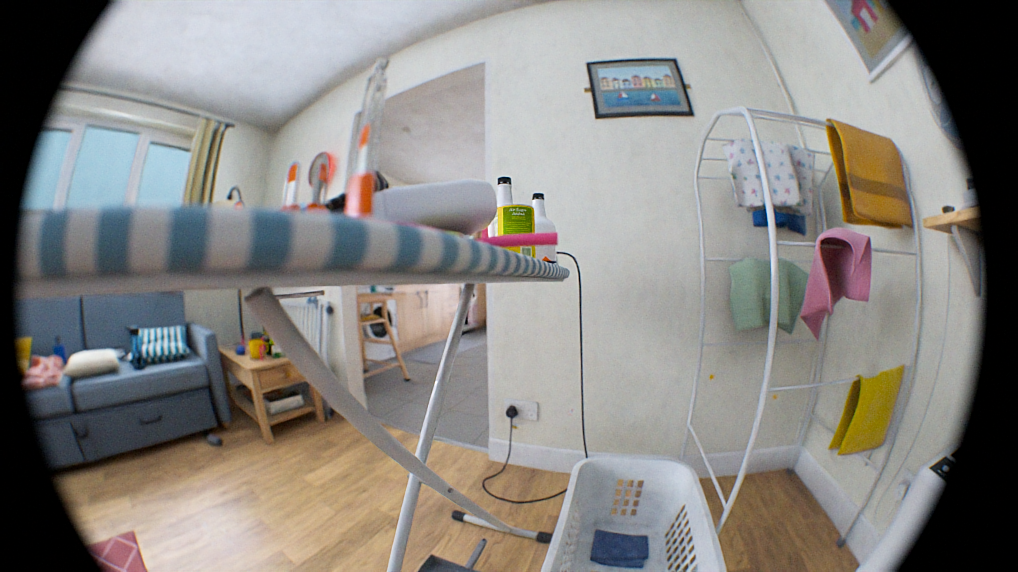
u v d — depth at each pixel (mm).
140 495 307
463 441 1380
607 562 550
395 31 1176
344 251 120
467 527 764
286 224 98
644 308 967
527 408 1136
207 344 1024
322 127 1638
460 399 1962
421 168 3492
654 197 934
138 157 834
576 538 639
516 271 314
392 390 2083
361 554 575
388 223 140
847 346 505
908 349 209
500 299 1172
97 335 537
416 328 3450
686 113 838
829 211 591
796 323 722
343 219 120
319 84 1511
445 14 1095
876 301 368
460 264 196
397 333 3117
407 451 329
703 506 468
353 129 1516
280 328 186
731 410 831
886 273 319
